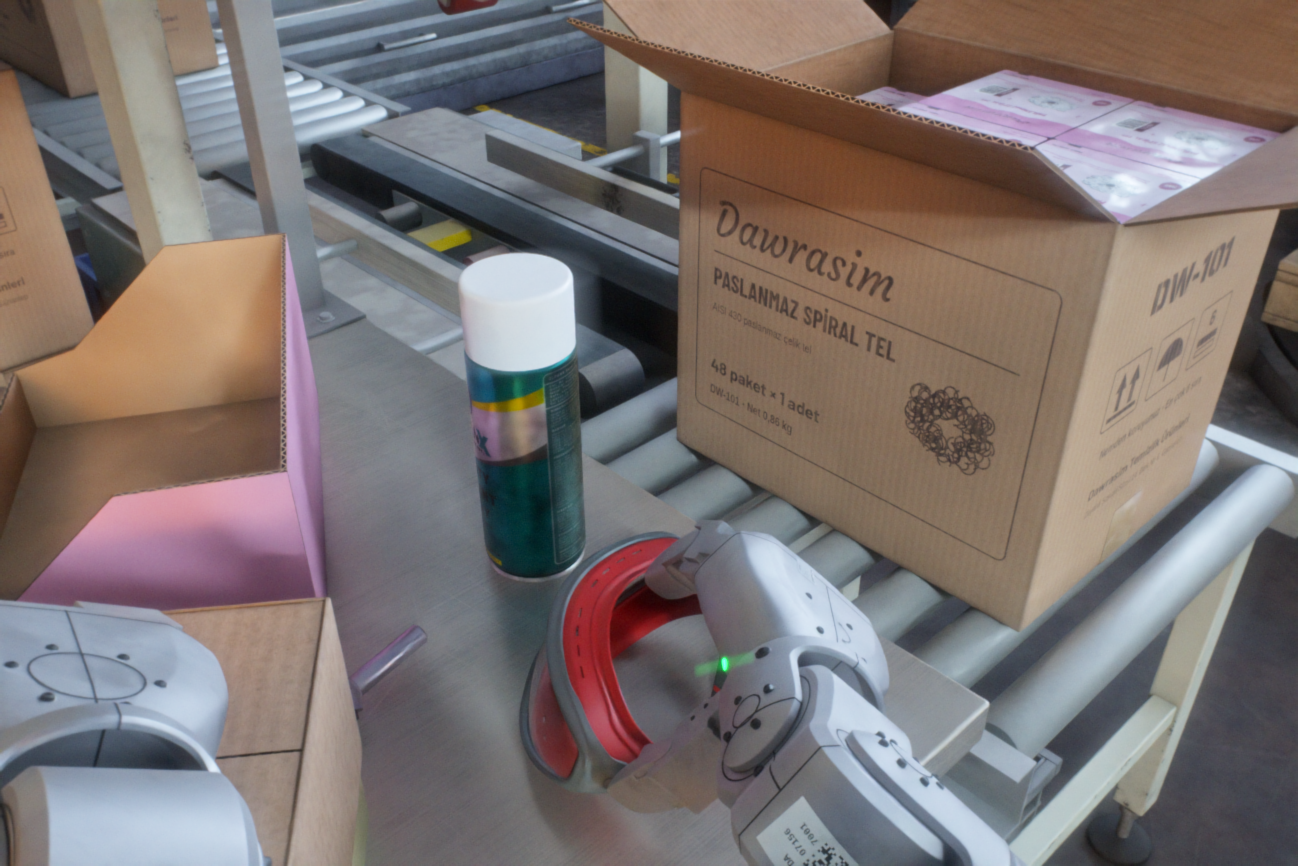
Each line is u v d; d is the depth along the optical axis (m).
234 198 1.741
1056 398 0.823
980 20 1.095
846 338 0.948
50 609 0.315
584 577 0.583
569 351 0.619
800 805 0.325
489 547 0.691
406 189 1.772
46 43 2.110
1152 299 0.828
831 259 0.926
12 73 1.319
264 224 0.942
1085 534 0.948
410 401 0.863
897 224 0.864
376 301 1.454
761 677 0.395
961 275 0.840
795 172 0.917
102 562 0.562
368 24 3.674
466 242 1.662
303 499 0.623
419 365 0.907
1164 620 0.980
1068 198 0.718
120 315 0.798
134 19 1.200
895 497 0.980
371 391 0.875
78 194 1.944
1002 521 0.905
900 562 1.008
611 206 1.586
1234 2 0.992
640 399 1.247
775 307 0.994
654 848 0.535
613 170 1.641
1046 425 0.838
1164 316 0.859
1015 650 1.809
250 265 0.801
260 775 0.401
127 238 1.642
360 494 0.766
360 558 0.711
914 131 0.708
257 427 0.827
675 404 1.258
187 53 2.250
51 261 1.435
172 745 0.268
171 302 0.802
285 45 3.518
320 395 0.871
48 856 0.203
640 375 1.334
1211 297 0.916
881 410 0.952
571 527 0.679
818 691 0.373
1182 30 0.995
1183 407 0.985
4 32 2.269
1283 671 1.766
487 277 0.605
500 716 0.603
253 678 0.440
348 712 0.497
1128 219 0.774
